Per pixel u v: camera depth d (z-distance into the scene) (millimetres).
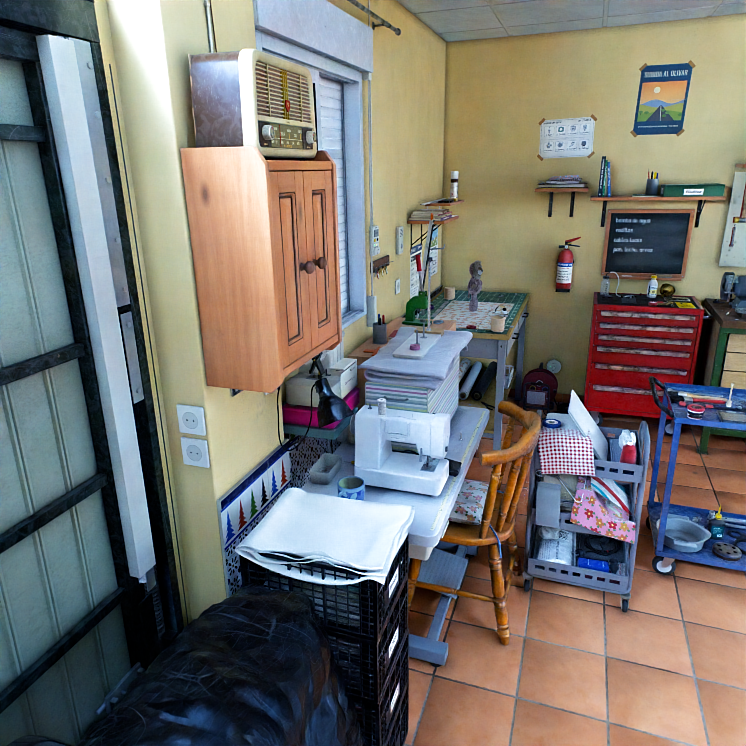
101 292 1429
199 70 1418
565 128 4260
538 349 4795
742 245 4092
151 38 1382
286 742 1181
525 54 4206
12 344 1305
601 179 4065
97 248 1406
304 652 1333
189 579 1884
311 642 1365
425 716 2113
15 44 1212
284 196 1521
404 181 3692
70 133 1309
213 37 1547
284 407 2158
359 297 3162
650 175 4179
